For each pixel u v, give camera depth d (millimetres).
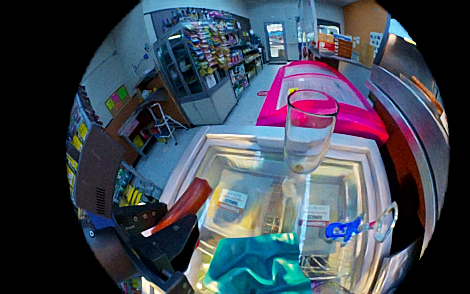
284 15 2445
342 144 283
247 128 380
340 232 142
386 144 333
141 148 1666
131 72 933
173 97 1454
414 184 127
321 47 598
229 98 1891
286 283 129
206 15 733
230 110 1987
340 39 497
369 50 522
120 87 939
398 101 170
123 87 1020
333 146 295
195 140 393
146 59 783
